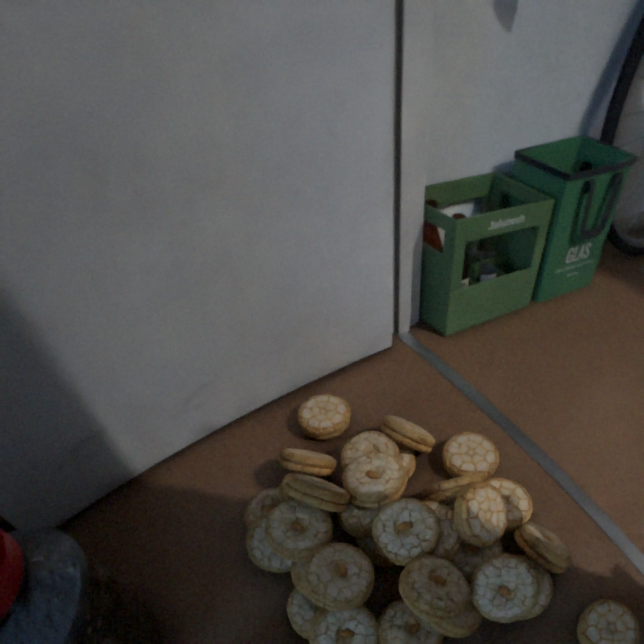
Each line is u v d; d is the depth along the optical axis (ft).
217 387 2.598
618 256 3.975
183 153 1.484
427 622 2.211
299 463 2.440
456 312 3.101
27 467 2.138
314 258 2.249
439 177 2.736
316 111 1.611
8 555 1.307
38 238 1.428
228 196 1.713
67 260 1.537
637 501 2.636
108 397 2.176
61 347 1.797
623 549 2.489
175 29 1.256
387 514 2.220
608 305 3.540
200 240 1.812
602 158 2.862
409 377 3.072
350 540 2.534
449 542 2.283
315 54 1.470
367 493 2.278
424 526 2.194
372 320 2.873
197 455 2.813
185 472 2.758
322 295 2.492
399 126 1.943
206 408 2.671
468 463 2.608
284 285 2.293
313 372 2.963
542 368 3.127
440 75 2.191
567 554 2.295
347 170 1.899
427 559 2.142
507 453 2.782
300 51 1.442
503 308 3.334
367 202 2.110
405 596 2.057
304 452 2.480
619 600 2.366
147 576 2.457
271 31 1.368
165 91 1.331
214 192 1.665
